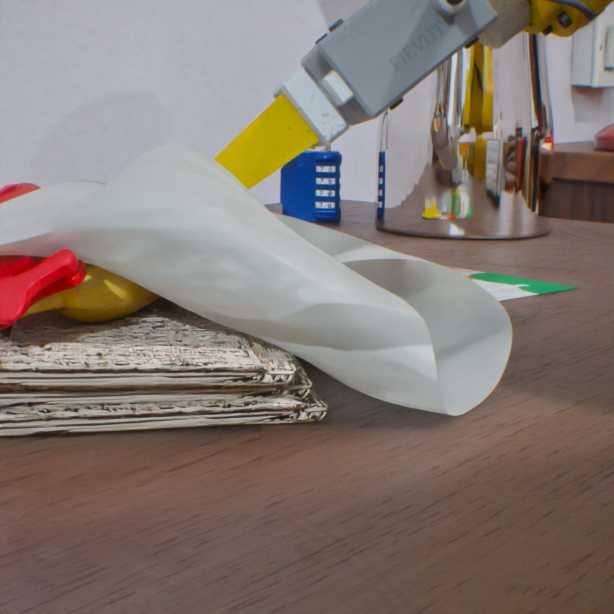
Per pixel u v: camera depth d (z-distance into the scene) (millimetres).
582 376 515
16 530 338
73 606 292
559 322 622
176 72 1021
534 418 452
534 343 574
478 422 446
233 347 439
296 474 388
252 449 412
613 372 522
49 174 933
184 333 461
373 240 893
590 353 556
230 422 436
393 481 382
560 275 760
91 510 354
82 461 396
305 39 1143
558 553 328
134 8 976
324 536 337
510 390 491
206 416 434
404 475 388
